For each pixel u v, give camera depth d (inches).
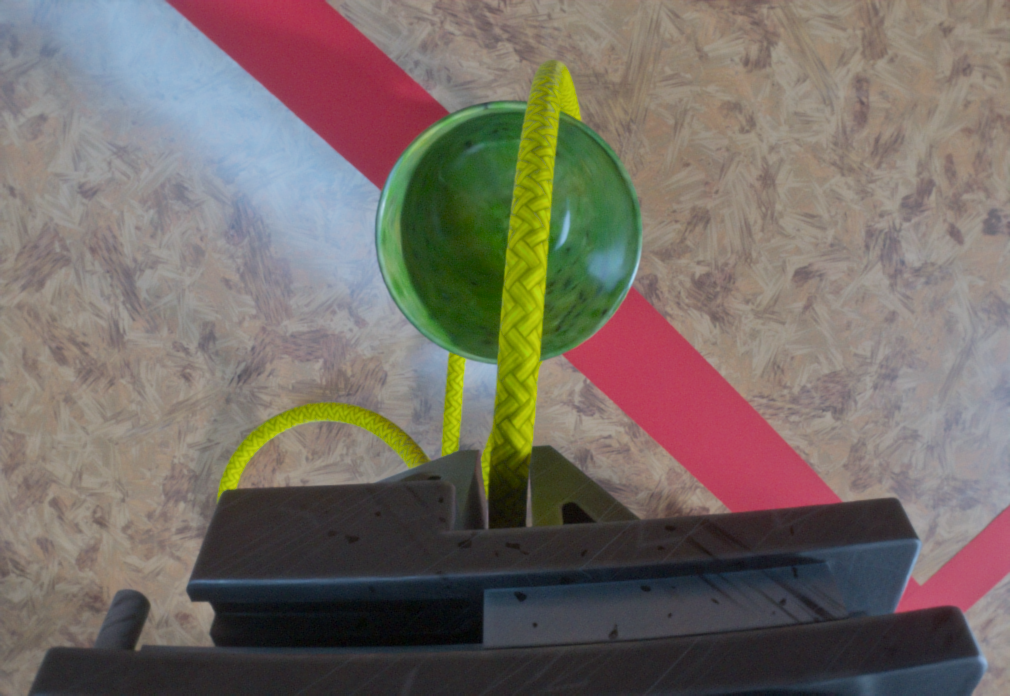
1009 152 11.09
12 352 11.99
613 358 12.20
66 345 11.97
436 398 12.40
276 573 3.41
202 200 11.23
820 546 3.29
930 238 11.59
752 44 10.58
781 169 11.21
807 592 3.21
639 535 3.45
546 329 8.22
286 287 11.73
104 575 13.54
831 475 13.03
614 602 3.28
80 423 12.46
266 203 11.28
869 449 12.87
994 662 14.82
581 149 8.09
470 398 12.41
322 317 11.90
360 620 3.66
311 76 10.65
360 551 3.50
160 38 10.38
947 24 10.40
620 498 13.08
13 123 10.69
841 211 11.44
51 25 10.21
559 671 2.90
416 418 12.51
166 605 13.77
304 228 11.42
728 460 12.87
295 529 3.64
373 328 11.98
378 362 12.17
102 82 10.55
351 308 11.86
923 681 2.79
